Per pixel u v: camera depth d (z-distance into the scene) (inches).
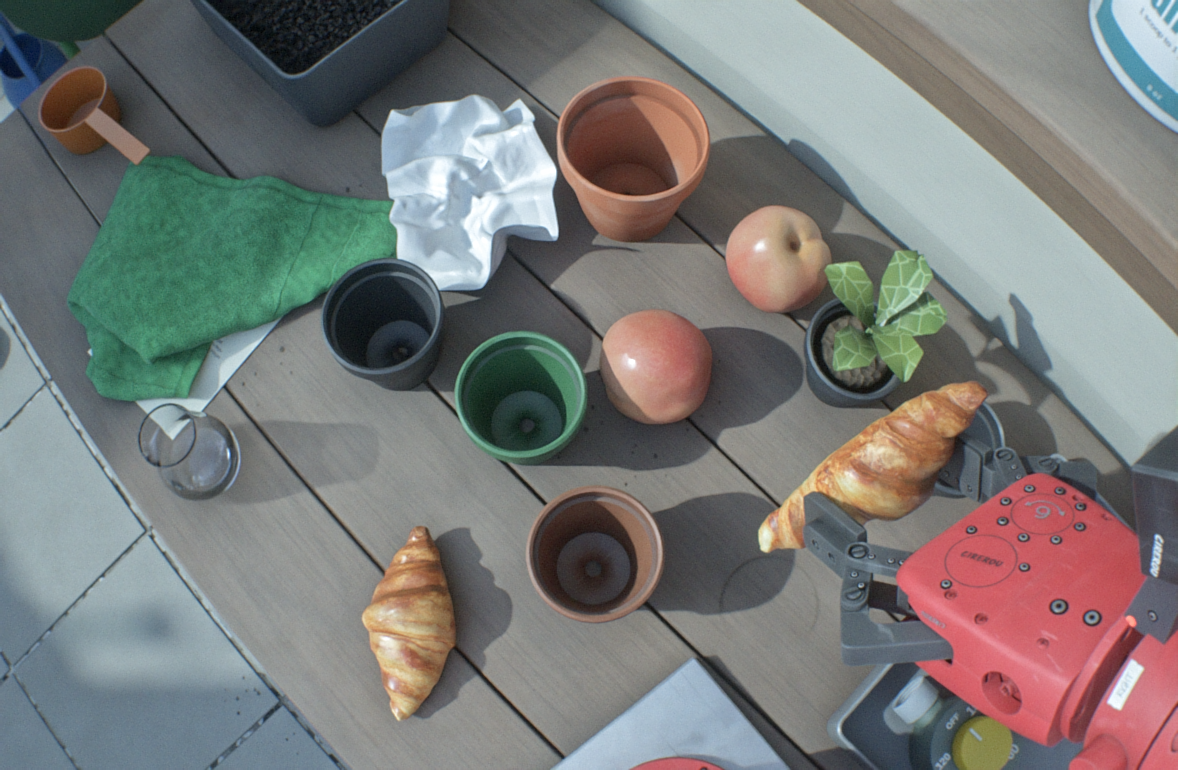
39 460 62.01
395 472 27.04
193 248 28.43
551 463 27.10
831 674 25.01
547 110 31.08
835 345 23.43
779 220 26.13
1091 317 24.53
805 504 16.57
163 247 28.38
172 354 27.86
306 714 24.73
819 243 26.41
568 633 25.52
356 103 30.80
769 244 25.98
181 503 26.72
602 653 25.33
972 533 14.19
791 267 26.05
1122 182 11.32
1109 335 24.33
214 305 27.71
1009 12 12.30
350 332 26.90
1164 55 10.59
